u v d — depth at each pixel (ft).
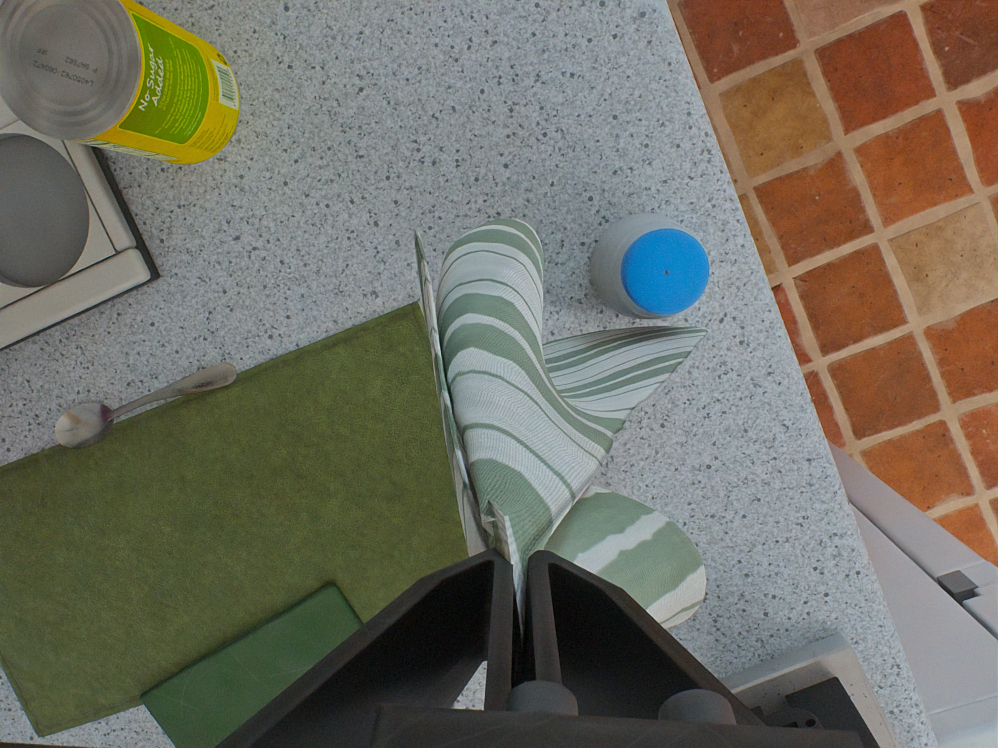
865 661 1.467
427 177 1.392
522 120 1.354
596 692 0.288
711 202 1.344
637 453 1.442
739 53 4.001
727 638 1.490
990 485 4.264
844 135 4.021
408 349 1.447
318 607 1.537
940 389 4.204
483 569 0.297
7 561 1.634
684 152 1.334
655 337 1.115
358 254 1.432
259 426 1.510
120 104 1.095
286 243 1.444
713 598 1.478
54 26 1.085
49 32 1.087
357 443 1.493
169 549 1.585
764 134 4.061
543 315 1.414
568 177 1.364
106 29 1.078
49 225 1.449
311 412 1.492
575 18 1.314
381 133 1.386
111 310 1.509
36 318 1.452
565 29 1.319
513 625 0.282
